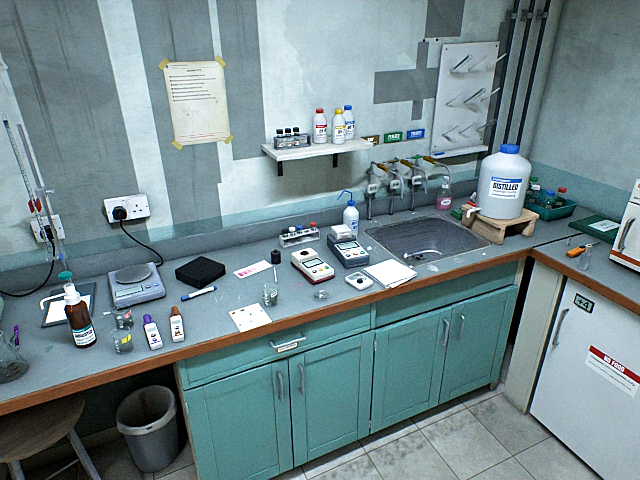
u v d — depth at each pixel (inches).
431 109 85.18
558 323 75.14
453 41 81.09
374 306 67.12
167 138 66.41
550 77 93.95
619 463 72.25
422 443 83.52
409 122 84.20
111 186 65.81
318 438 74.58
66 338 56.49
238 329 57.76
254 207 77.36
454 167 93.96
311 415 71.38
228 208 75.31
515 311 115.77
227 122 69.20
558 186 97.29
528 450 82.39
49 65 56.81
